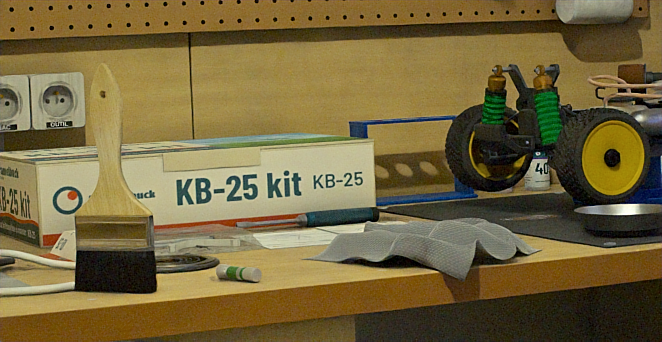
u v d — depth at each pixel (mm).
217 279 1613
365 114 2360
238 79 2277
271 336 1575
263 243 1878
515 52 2456
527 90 2056
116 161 1532
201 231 1994
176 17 2210
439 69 2405
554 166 1971
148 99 2225
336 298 1566
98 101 1533
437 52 2402
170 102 2238
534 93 1983
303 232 1971
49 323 1451
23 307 1478
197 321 1509
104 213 1541
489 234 1665
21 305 1490
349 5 2314
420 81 2393
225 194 2004
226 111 2272
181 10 2213
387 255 1634
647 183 2122
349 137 2127
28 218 1951
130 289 1539
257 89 2289
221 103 2269
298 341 1587
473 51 2426
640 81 2097
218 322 1518
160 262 1735
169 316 1498
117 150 1532
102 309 1471
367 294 1579
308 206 2051
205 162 1990
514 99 2460
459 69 2418
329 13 2302
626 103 2125
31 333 1445
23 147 2158
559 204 2167
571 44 2496
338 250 1740
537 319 2433
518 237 1719
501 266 1638
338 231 1952
